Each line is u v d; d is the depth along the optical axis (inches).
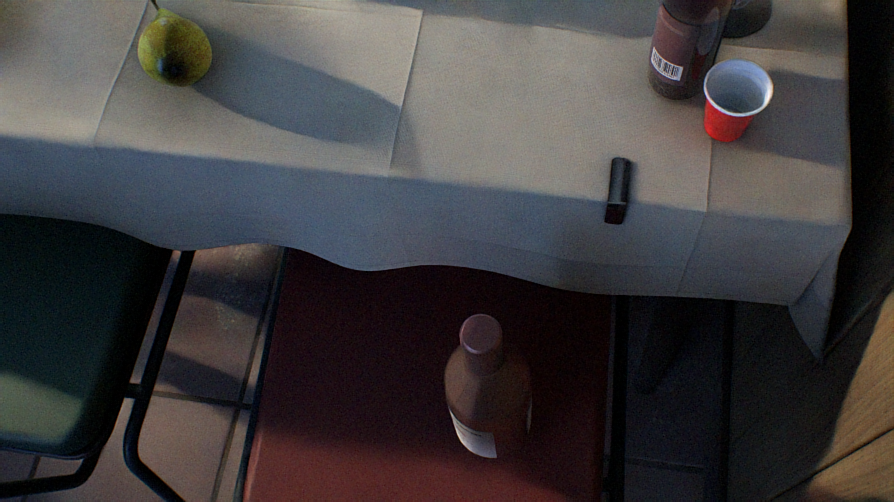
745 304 48.09
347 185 28.04
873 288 28.19
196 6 30.48
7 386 37.29
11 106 29.18
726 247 27.83
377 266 32.21
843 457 29.82
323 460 35.19
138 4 30.66
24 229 40.41
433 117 28.02
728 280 29.86
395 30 29.54
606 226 27.73
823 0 29.01
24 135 28.73
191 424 54.78
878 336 27.26
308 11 30.10
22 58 29.99
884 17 30.30
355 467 35.00
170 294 41.24
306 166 27.62
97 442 37.99
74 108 28.99
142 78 29.33
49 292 39.00
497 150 27.37
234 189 29.58
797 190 26.19
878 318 27.44
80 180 30.63
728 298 31.17
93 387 37.18
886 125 28.79
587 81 28.24
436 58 28.96
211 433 54.47
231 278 58.79
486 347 24.30
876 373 27.06
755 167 26.60
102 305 38.59
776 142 26.91
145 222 31.83
